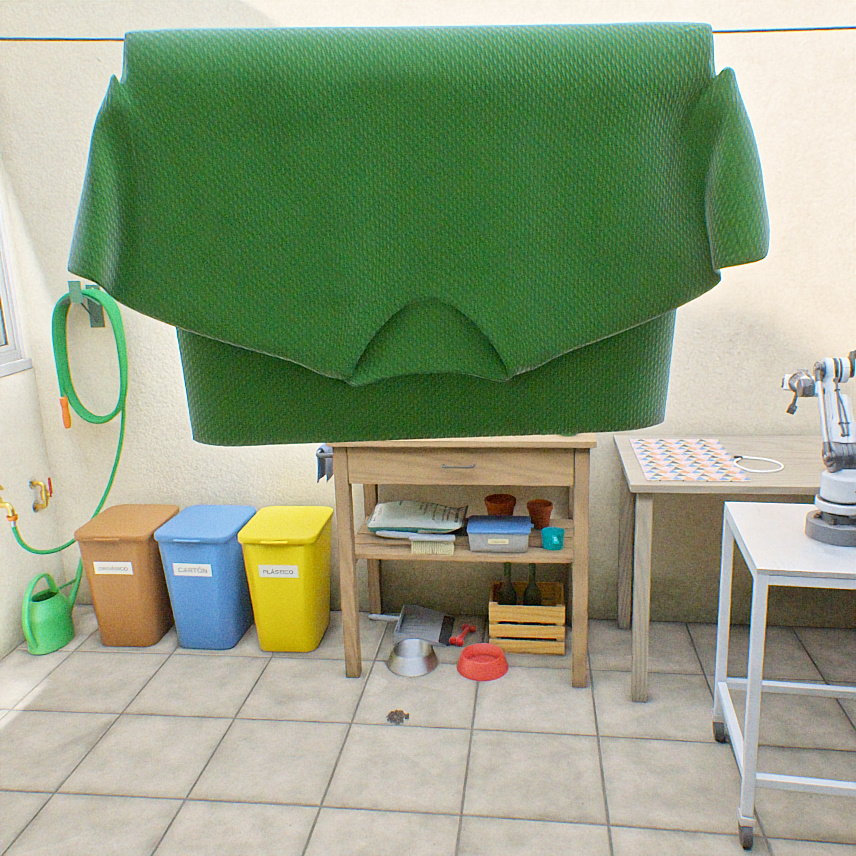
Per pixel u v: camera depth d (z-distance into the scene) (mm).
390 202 765
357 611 3001
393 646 3134
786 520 2300
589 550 3357
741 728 2684
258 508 3498
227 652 3253
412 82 741
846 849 2180
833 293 3000
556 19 2896
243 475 3469
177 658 3221
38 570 3499
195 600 3214
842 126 2867
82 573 3682
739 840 2216
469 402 857
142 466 3517
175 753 2646
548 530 3008
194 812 2381
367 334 788
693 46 757
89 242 734
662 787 2420
